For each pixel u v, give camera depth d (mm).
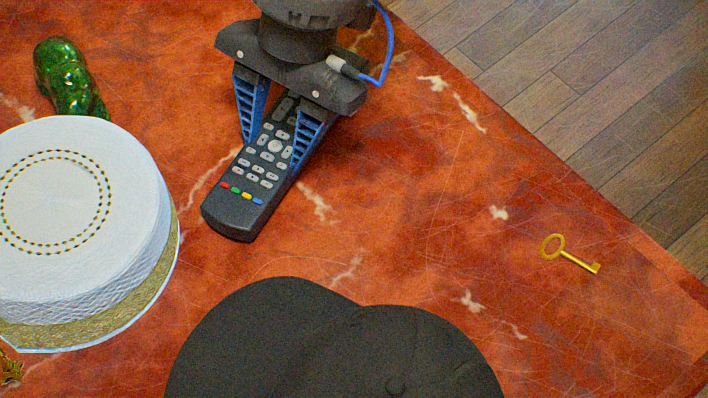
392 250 1043
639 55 2235
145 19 1173
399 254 1041
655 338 999
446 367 872
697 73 2212
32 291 944
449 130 1104
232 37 1009
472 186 1074
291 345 985
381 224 1056
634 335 1001
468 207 1063
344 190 1074
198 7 1179
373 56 1147
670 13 2282
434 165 1085
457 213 1061
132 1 1184
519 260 1037
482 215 1059
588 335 1001
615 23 2272
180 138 1104
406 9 2297
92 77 1077
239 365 975
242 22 1030
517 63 2230
